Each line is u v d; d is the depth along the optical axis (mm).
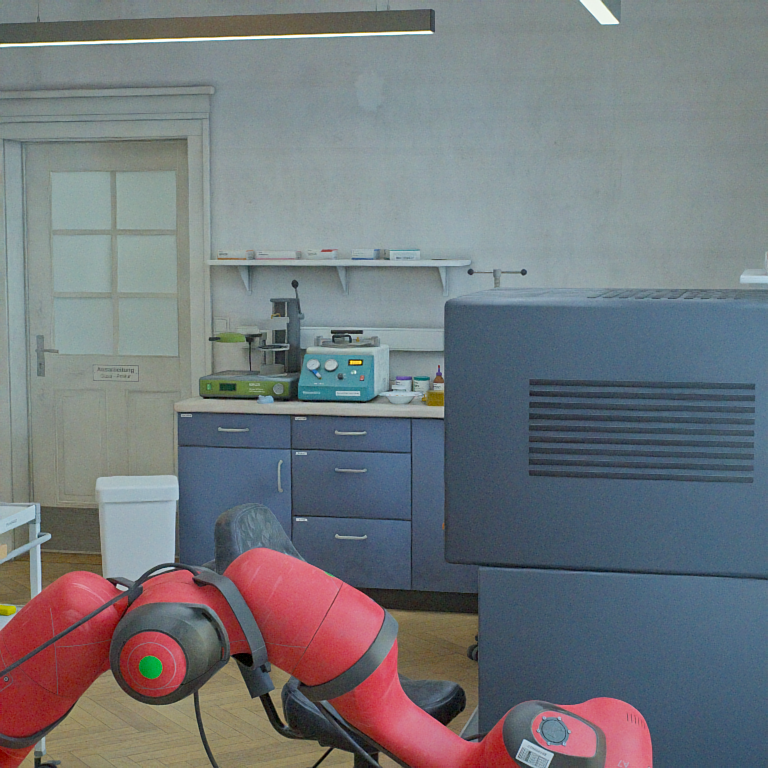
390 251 7507
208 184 7878
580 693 2271
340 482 7218
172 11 7862
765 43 7244
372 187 7719
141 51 7918
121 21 6858
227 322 7945
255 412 7259
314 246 7813
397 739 1748
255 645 1665
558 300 2232
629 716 1737
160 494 7011
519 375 2247
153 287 8263
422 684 3989
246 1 7772
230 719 5679
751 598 2204
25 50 8056
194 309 7966
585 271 7527
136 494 6996
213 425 7329
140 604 1678
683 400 2199
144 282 8272
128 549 7031
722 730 2230
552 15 7448
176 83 7893
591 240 7507
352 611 1678
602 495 2237
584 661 2266
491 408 2261
